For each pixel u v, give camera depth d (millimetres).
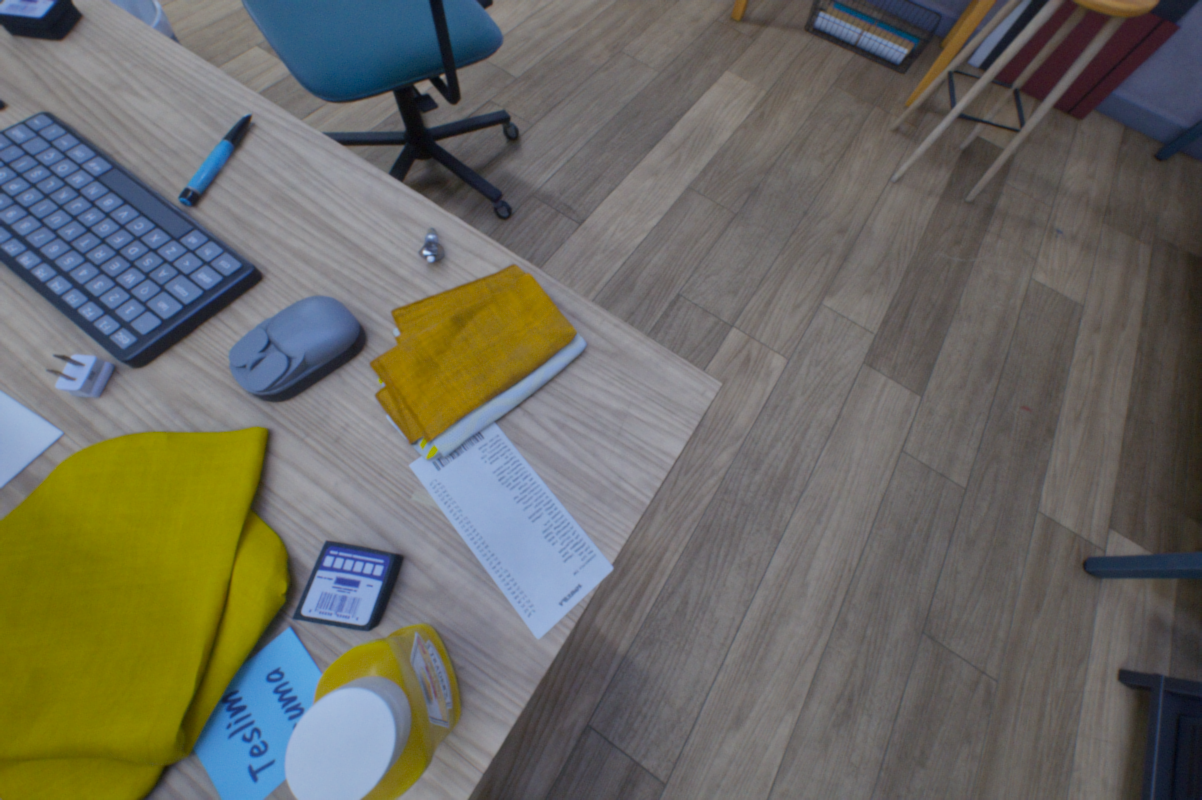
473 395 378
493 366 393
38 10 490
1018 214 1670
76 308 375
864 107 1815
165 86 498
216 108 493
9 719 254
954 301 1475
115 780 270
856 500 1177
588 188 1490
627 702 952
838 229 1542
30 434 348
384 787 204
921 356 1376
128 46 514
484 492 369
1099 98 1870
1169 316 1555
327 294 422
